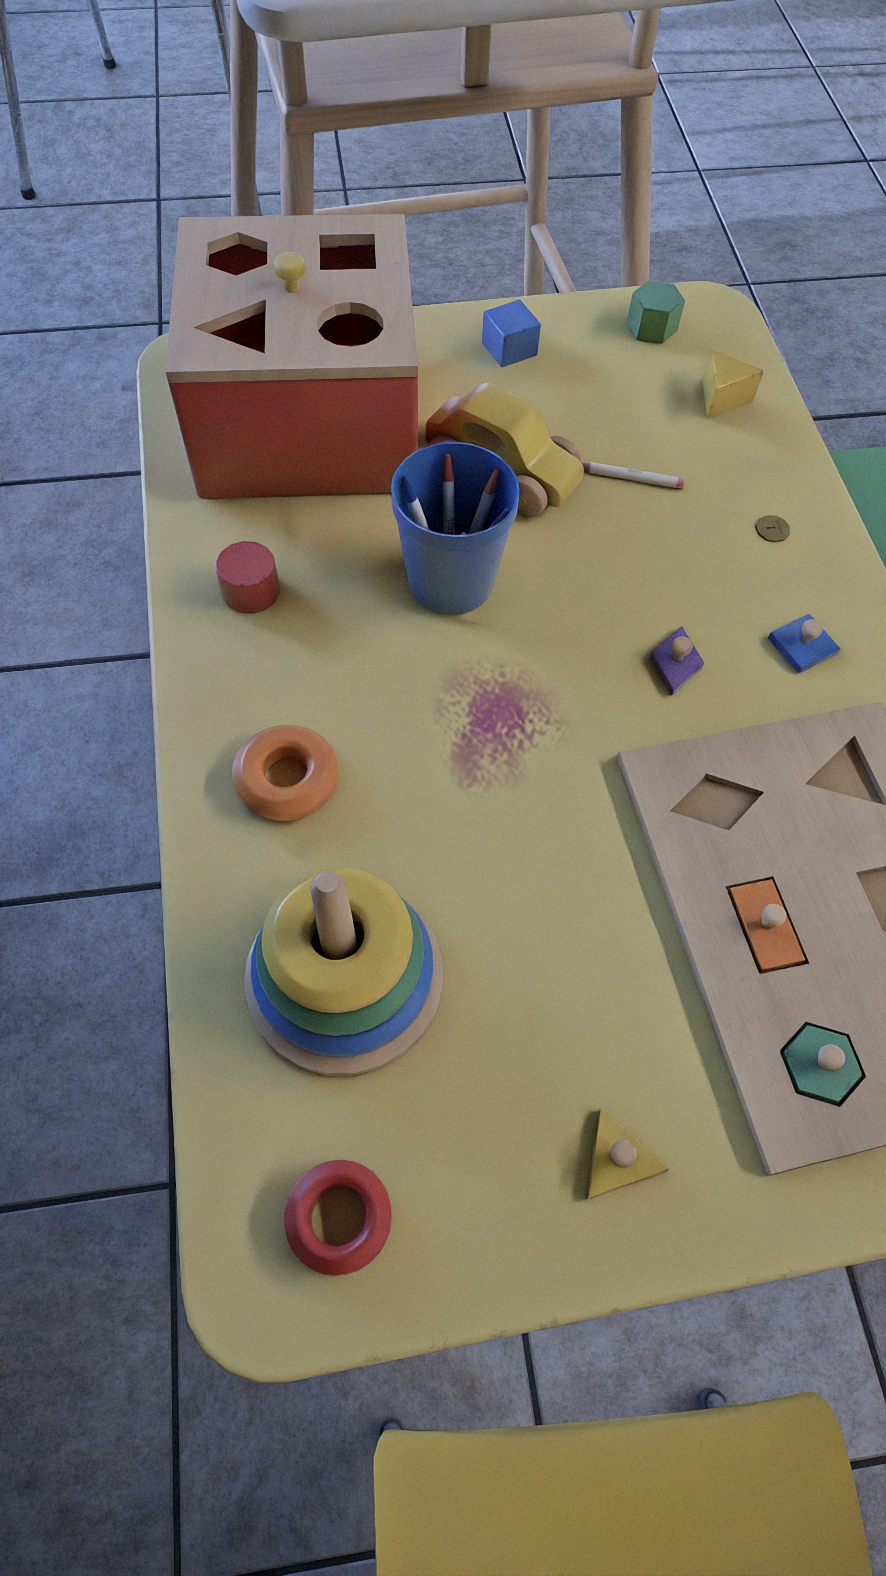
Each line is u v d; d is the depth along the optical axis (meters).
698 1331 0.972
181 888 0.637
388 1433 0.672
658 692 0.719
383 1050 0.578
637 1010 0.609
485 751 0.691
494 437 0.784
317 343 0.705
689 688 0.721
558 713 0.708
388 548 0.774
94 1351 0.948
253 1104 0.576
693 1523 0.649
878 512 1.072
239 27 1.144
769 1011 0.600
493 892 0.642
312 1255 0.521
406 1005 0.568
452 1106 0.579
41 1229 0.996
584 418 0.848
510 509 0.695
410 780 0.679
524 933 0.630
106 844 1.194
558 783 0.681
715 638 0.743
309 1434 0.922
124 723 1.273
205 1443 0.917
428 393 0.856
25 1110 1.049
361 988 0.527
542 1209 0.554
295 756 0.676
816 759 0.684
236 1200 0.552
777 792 0.671
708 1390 0.940
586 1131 0.575
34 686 1.295
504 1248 0.545
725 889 0.636
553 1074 0.589
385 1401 0.936
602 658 0.731
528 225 1.504
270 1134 0.568
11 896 1.159
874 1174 0.569
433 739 0.694
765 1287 0.992
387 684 0.715
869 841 0.656
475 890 0.642
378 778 0.679
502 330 0.849
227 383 0.699
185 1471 0.906
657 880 0.650
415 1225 0.549
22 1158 1.026
